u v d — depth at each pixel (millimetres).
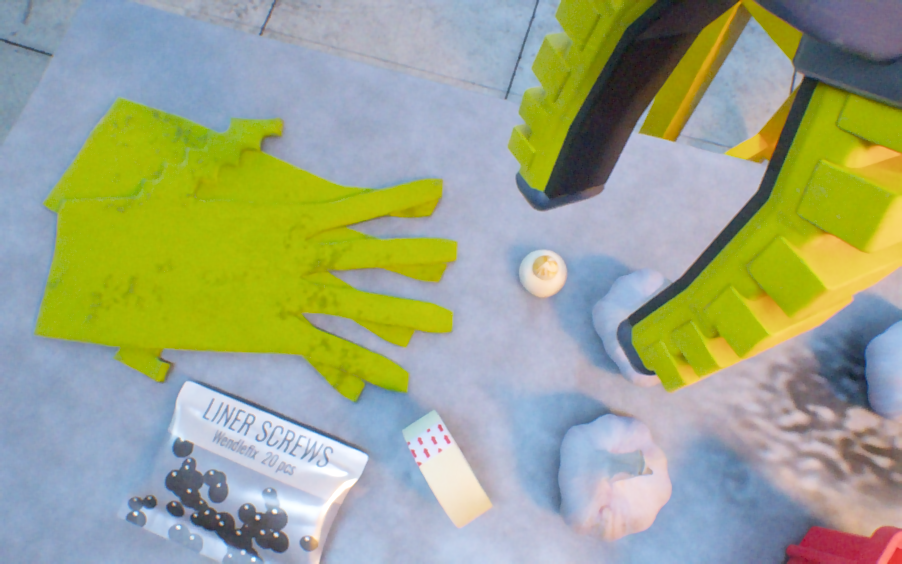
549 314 359
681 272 365
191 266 364
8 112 1414
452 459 286
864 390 344
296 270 362
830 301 102
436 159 388
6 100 1422
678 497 331
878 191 84
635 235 371
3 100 1422
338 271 370
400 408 347
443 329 354
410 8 1469
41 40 1463
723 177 380
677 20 114
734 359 119
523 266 355
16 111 1414
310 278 364
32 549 332
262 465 320
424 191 374
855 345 350
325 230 371
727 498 330
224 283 361
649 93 136
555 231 373
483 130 393
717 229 371
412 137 393
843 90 85
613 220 374
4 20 1477
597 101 130
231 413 337
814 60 85
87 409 351
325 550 328
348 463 328
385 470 338
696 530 327
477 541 327
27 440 347
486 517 330
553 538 327
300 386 351
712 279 113
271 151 392
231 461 321
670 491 302
